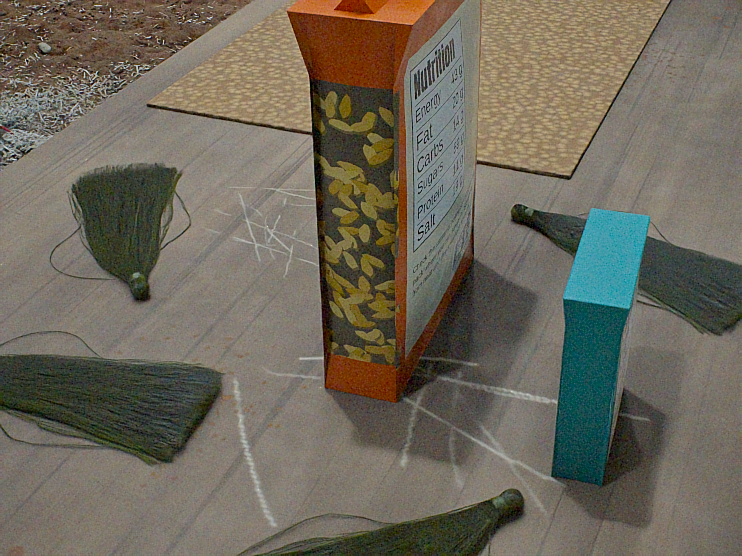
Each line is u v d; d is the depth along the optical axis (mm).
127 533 436
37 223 640
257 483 458
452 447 474
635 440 476
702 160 691
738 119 740
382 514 442
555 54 832
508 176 678
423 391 506
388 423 488
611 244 439
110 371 516
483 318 553
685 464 463
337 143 440
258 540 431
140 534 435
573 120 736
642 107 758
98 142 727
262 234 625
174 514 444
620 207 644
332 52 420
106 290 580
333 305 486
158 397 497
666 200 650
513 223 631
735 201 647
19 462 471
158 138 730
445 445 475
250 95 778
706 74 803
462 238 551
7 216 647
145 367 516
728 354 525
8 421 493
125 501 450
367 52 415
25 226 637
